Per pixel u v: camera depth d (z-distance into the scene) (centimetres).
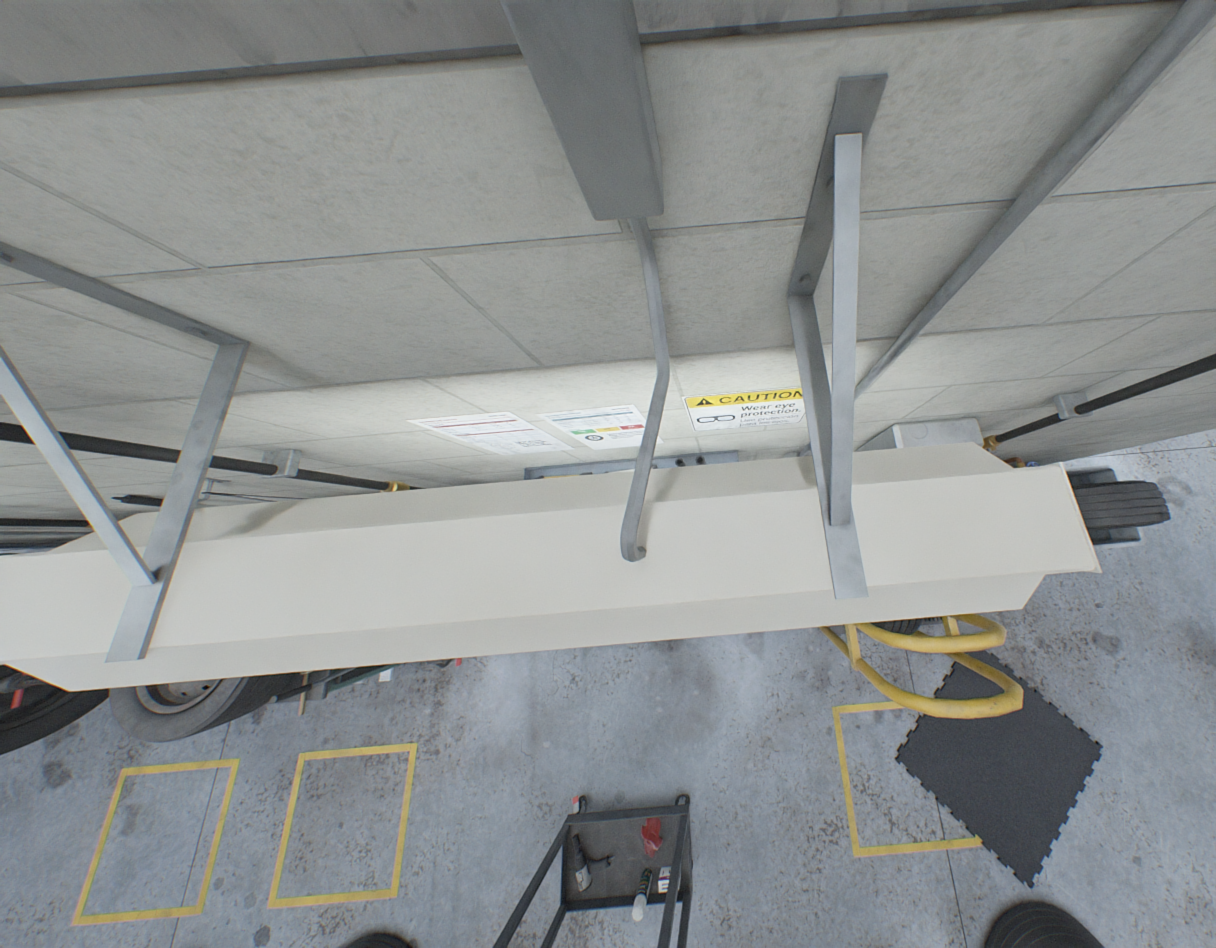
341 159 22.0
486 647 37.6
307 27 16.3
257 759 209.5
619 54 14.9
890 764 201.9
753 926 183.9
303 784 205.5
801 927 183.4
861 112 21.6
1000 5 17.6
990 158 25.4
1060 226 32.1
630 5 15.6
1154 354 62.4
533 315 38.0
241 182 22.8
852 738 205.8
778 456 120.2
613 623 36.3
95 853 198.6
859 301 40.4
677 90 20.1
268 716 215.6
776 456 120.0
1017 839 190.2
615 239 29.5
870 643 219.4
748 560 31.0
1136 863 187.5
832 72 19.9
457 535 32.1
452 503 40.3
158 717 136.1
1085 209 30.5
